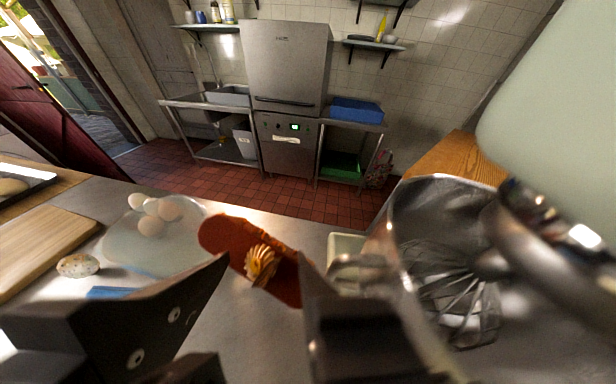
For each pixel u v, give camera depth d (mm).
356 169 1883
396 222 237
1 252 242
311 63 996
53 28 1320
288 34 906
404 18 1142
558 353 115
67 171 459
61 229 292
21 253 246
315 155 1570
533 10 939
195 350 201
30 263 236
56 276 242
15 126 1214
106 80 1790
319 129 1480
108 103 1895
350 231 380
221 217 127
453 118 1577
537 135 60
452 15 1069
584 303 56
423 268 250
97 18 1451
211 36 1456
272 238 158
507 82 75
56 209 327
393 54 1320
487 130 84
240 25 909
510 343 147
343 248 296
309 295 62
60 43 1416
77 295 227
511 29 1036
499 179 492
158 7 1454
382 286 114
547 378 111
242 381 185
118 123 2129
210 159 1826
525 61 66
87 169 1532
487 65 1221
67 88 2896
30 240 266
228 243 122
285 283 116
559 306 63
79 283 240
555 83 53
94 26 1509
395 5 1092
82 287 237
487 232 94
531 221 67
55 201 364
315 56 964
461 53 1210
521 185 76
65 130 1169
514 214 75
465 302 202
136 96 2088
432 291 118
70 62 1555
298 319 241
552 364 114
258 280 101
